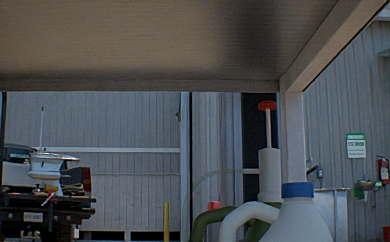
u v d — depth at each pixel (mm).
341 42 843
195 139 7616
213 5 812
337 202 5679
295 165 1122
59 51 1010
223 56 1055
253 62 1094
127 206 15867
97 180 15971
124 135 16334
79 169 8298
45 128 16233
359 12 721
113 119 16415
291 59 1074
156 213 15873
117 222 15744
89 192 8248
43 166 7017
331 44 853
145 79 1205
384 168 6675
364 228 6631
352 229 6620
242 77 1201
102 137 16280
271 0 793
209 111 6835
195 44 985
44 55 1031
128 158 16187
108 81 1199
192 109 8507
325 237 645
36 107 16353
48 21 861
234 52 1031
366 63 7107
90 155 16125
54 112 16358
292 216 665
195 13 842
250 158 1562
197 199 7126
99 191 15914
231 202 1525
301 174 1119
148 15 848
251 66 1120
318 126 6876
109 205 15841
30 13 825
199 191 6697
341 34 807
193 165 8146
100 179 15995
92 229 15651
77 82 1194
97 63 1089
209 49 1013
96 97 16544
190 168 9202
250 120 1587
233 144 1568
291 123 1142
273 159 935
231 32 926
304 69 995
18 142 16085
